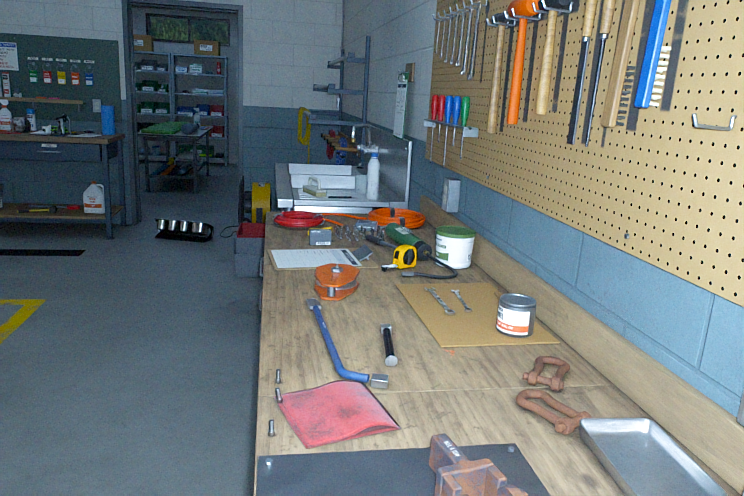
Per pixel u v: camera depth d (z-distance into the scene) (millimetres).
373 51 4061
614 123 1076
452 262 1862
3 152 5050
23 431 2435
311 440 909
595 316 1263
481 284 1714
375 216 2386
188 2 5546
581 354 1275
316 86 5447
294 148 6055
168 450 2365
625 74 1058
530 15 1451
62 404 2650
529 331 1349
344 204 2917
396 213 2536
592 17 1187
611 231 1160
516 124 1615
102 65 5547
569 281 1374
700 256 920
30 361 3027
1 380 2825
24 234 5379
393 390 1083
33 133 5152
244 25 5684
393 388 1091
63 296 3936
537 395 1075
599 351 1206
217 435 2484
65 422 2514
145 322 3592
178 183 8498
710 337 934
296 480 814
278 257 1869
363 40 4511
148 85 10325
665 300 1041
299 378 1108
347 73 5439
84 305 3803
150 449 2364
